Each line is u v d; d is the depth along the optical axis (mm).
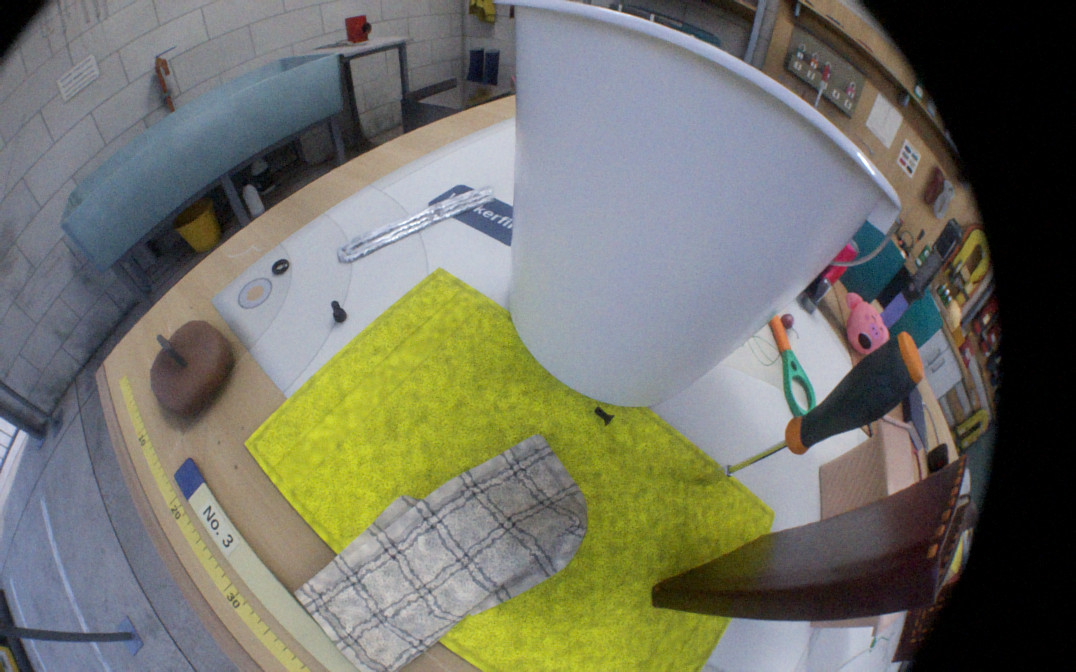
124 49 502
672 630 183
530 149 167
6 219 440
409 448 267
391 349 310
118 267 867
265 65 1144
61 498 862
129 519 890
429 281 348
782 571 100
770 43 641
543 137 148
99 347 1307
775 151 67
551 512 222
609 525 233
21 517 724
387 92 1941
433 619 188
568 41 92
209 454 264
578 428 272
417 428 275
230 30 872
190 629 720
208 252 1328
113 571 762
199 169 927
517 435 271
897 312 223
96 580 715
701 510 231
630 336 196
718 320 153
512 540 204
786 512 219
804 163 62
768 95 52
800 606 67
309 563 224
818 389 283
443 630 192
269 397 292
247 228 418
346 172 474
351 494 249
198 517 230
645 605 198
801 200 75
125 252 851
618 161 119
